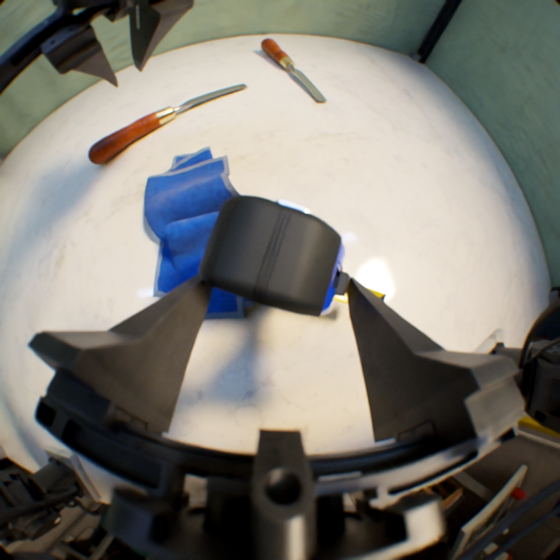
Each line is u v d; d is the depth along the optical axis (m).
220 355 0.156
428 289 0.180
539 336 0.788
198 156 0.177
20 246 0.150
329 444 0.146
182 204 0.143
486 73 0.178
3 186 0.162
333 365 0.160
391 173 0.203
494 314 0.183
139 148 0.188
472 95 0.264
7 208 0.156
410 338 0.059
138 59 0.078
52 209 0.165
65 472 0.080
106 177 0.178
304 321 0.166
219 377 0.152
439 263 0.186
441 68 0.294
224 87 0.217
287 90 0.221
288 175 0.190
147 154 0.186
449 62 0.256
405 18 0.197
